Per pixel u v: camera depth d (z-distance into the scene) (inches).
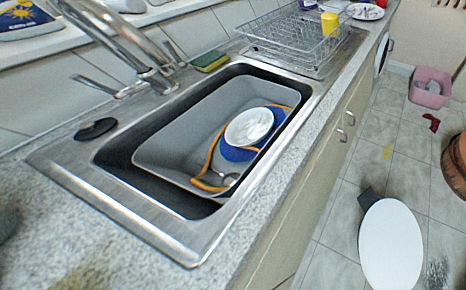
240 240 10.87
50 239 10.11
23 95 13.06
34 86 13.36
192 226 11.05
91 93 15.97
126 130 15.28
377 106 60.99
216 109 21.15
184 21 20.96
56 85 14.22
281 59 23.78
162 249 10.16
